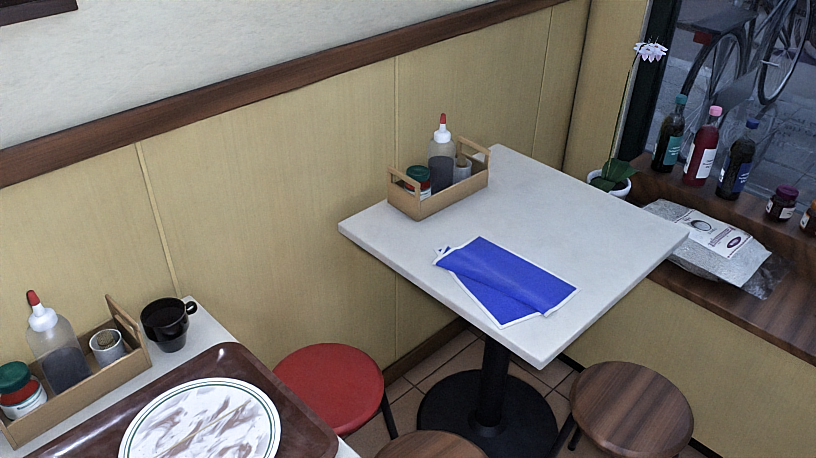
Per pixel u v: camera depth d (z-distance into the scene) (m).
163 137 1.060
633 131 1.933
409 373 2.008
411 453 1.245
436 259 1.296
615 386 1.389
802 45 3.792
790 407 1.460
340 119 1.334
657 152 1.767
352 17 1.238
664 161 1.759
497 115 1.748
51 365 0.973
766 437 1.544
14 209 0.934
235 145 1.173
